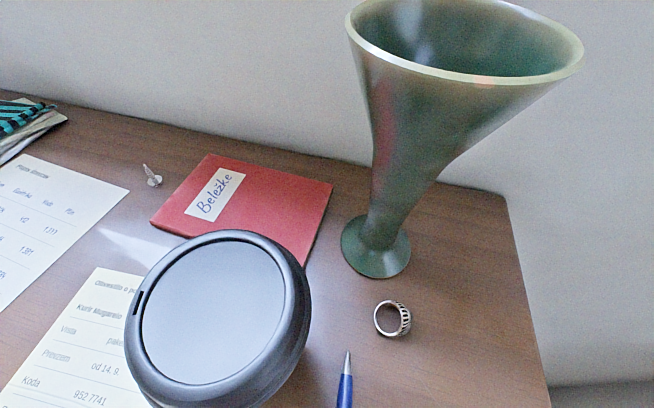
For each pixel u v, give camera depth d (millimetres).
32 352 170
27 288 196
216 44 230
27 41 292
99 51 273
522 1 154
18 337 175
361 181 269
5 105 324
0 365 165
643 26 148
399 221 168
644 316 354
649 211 234
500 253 220
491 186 262
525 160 231
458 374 166
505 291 200
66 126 319
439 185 267
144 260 211
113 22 243
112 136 308
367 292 198
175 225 222
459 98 74
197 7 210
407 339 178
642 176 212
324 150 289
